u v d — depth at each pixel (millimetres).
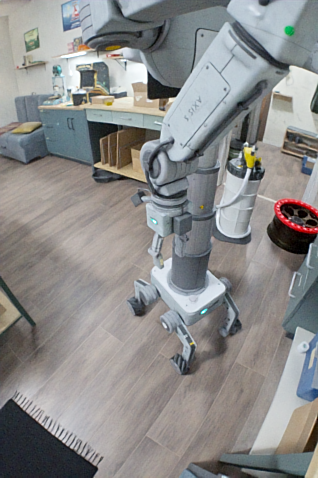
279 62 166
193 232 819
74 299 1459
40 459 754
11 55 3048
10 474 663
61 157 3216
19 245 1822
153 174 358
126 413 974
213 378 1113
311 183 2080
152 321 1366
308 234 1674
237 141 3099
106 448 841
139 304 1338
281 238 1831
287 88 3161
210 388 1073
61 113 2579
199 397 1040
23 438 812
